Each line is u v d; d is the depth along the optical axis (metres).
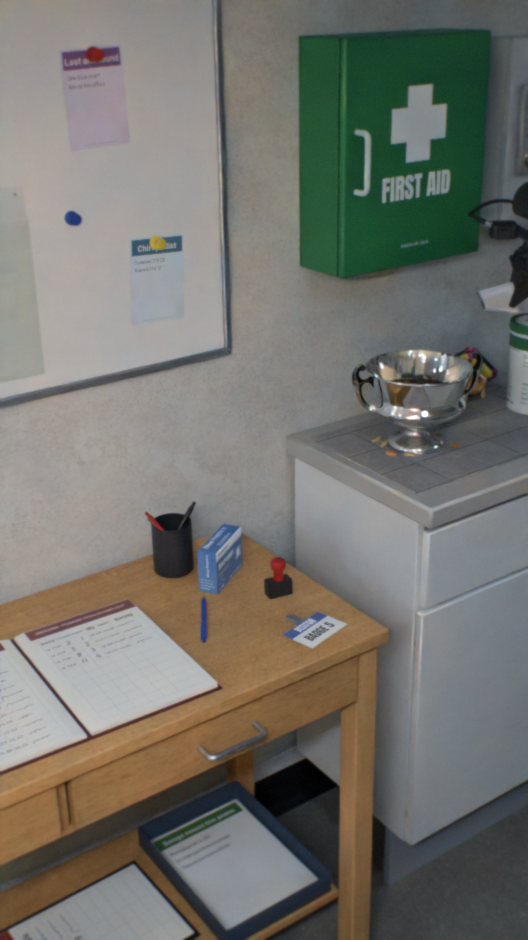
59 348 1.803
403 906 2.238
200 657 1.724
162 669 1.676
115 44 1.687
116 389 1.906
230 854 2.125
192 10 1.742
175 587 1.924
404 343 2.272
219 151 1.849
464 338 2.371
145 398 1.947
